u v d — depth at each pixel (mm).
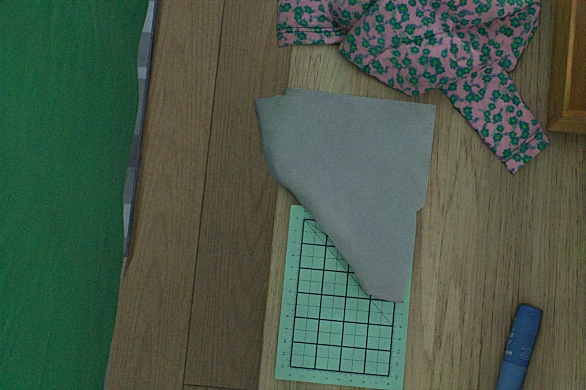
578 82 1075
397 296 1043
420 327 1050
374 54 1064
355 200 1060
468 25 1066
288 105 1078
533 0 1072
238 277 1856
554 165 1072
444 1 1037
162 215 1871
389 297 1042
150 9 1915
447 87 1077
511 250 1060
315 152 1072
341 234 1037
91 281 938
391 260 1043
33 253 739
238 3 1923
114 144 1012
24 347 747
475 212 1065
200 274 1857
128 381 1832
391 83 1072
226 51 1911
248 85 1902
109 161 1002
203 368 1835
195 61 1908
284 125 1076
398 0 1033
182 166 1883
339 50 1076
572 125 1036
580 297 1054
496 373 1044
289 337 1046
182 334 1843
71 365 906
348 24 1072
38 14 712
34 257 742
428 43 1043
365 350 1044
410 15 1040
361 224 1046
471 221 1064
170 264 1859
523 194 1068
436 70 1050
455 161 1072
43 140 755
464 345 1048
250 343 1840
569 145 1074
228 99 1899
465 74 1053
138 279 1856
